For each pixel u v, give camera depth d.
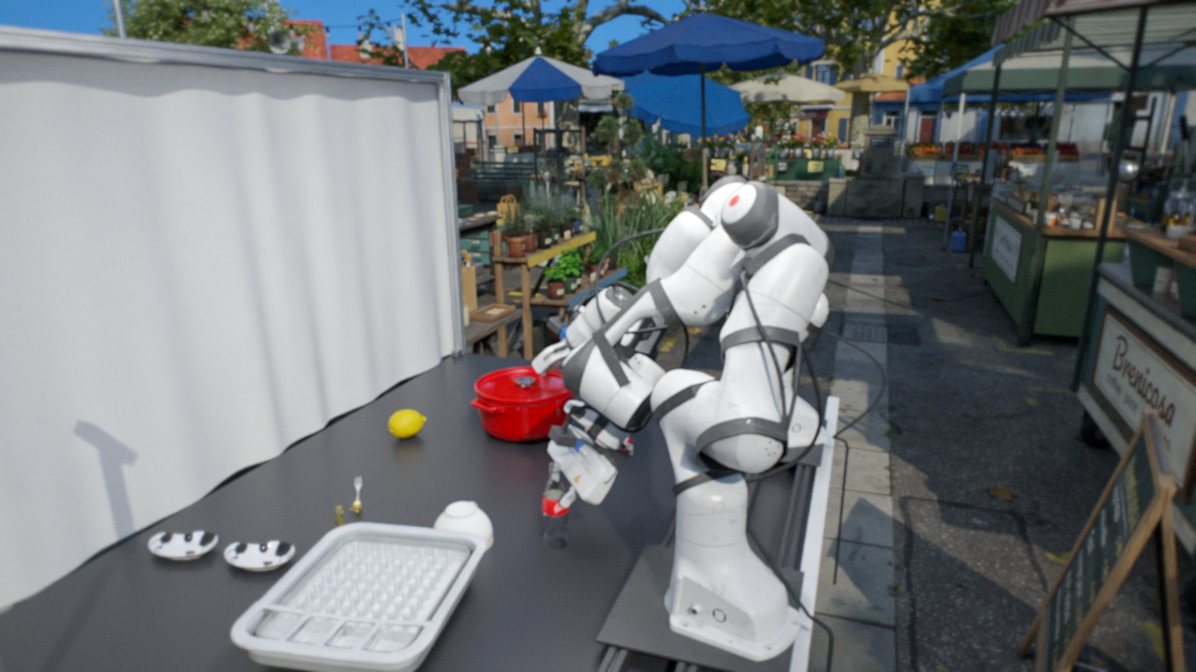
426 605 1.254
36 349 1.347
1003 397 4.517
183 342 1.645
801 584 1.310
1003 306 6.685
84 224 1.397
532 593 1.351
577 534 1.542
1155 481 1.698
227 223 1.712
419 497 1.698
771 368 1.113
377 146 2.218
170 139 1.571
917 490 3.398
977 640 2.422
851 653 2.369
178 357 1.627
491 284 7.206
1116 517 1.917
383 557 1.383
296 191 1.934
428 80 2.358
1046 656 2.021
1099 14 4.808
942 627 2.485
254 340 1.814
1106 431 3.390
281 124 1.862
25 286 1.319
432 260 2.575
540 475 1.799
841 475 3.552
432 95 2.471
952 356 5.298
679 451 1.177
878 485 3.453
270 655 1.127
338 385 2.164
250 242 1.793
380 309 2.321
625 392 1.329
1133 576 2.752
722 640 1.157
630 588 1.302
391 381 2.412
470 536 1.401
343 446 1.967
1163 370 2.822
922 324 6.123
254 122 1.768
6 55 1.252
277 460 1.888
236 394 1.801
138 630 1.260
